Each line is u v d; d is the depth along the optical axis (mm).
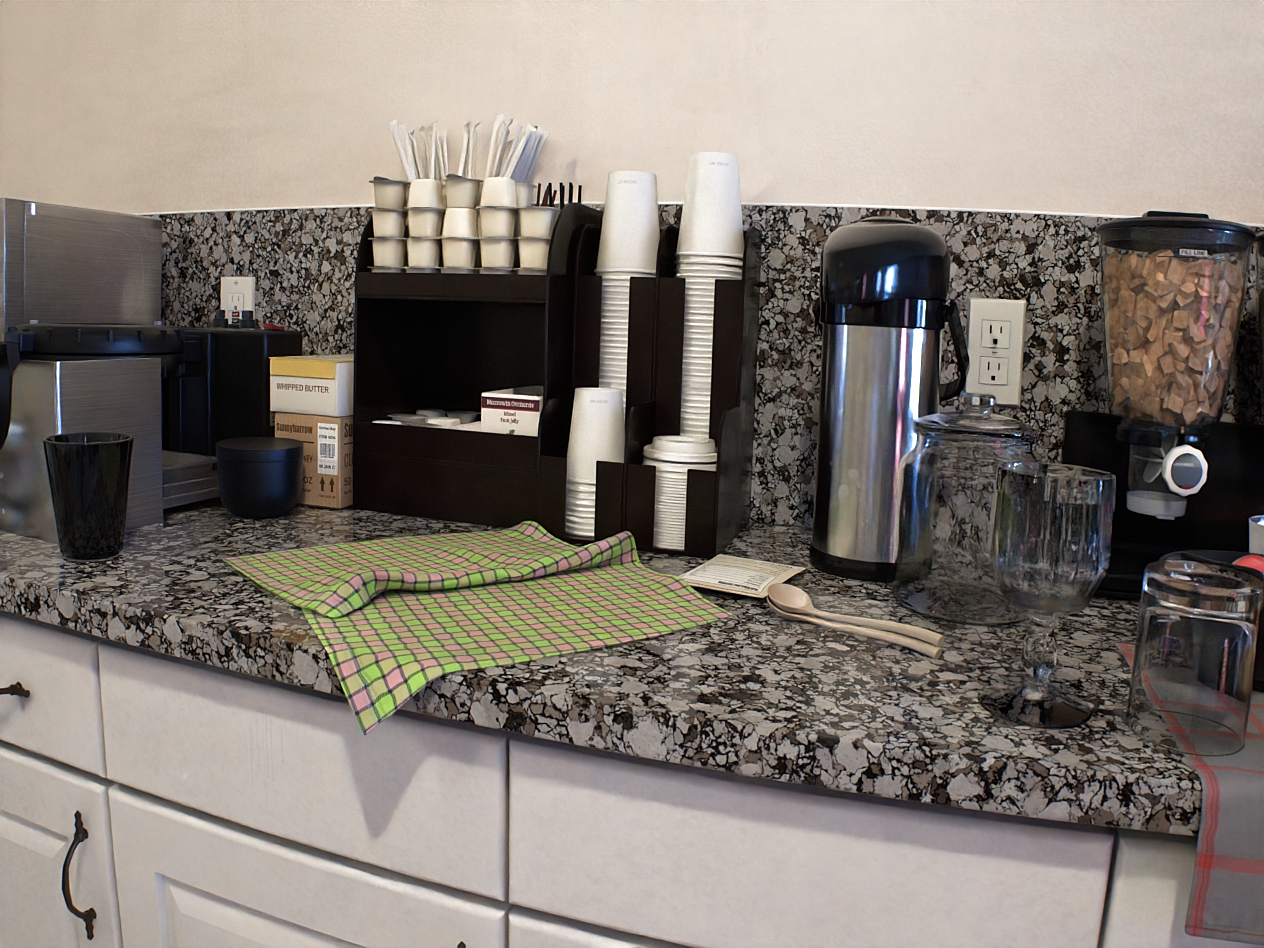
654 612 807
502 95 1294
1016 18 1084
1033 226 1082
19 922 858
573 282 1150
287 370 1177
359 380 1172
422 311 1314
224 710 739
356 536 1035
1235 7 1004
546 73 1272
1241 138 1015
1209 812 495
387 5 1338
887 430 930
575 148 1268
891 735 575
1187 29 1023
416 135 1339
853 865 590
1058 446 1093
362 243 1158
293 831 727
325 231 1377
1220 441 1010
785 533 1157
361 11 1352
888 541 940
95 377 942
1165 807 510
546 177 1283
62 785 813
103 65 1519
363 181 1372
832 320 954
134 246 1348
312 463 1172
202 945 774
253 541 984
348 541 1010
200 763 753
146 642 734
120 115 1513
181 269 1468
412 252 1144
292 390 1178
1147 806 513
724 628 778
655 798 628
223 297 1438
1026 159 1095
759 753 583
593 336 1139
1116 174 1064
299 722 715
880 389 928
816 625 795
